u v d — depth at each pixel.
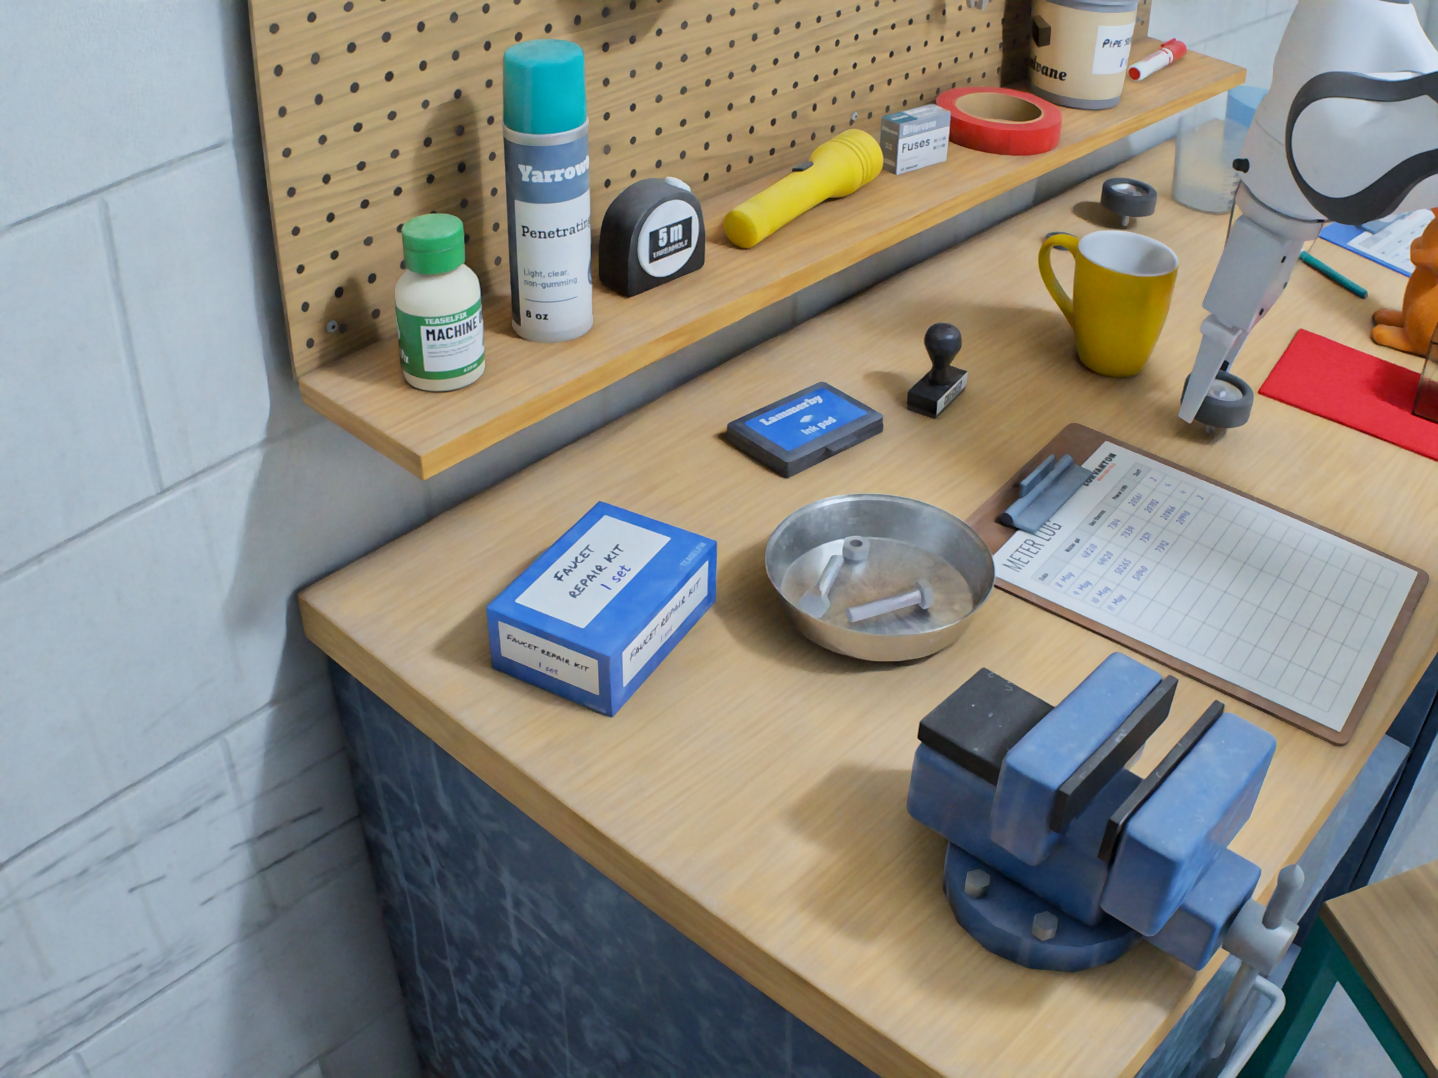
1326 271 1.411
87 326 0.766
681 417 1.155
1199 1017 0.864
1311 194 0.859
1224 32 1.732
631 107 0.988
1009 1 1.285
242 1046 1.135
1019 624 0.959
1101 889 0.704
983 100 1.253
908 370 1.222
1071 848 0.707
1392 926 0.974
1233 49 1.775
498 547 1.016
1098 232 1.211
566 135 0.829
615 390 1.147
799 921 0.760
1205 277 1.395
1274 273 1.009
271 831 1.060
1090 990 0.721
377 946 1.221
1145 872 0.646
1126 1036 0.697
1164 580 0.993
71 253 0.737
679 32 0.989
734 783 0.841
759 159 1.119
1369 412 1.191
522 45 0.823
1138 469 1.104
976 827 0.750
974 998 0.719
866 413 1.133
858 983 0.727
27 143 0.685
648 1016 0.917
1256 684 0.906
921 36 1.206
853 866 0.791
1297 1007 1.041
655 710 0.888
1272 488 1.096
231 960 1.083
